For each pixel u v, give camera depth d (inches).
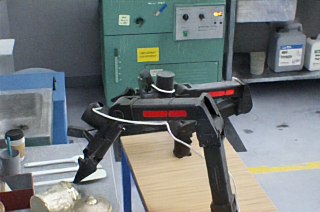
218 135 58.73
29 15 171.72
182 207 71.30
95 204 60.12
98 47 179.80
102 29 155.90
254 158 145.67
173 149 83.32
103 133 62.82
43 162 76.09
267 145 151.65
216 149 59.64
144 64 158.10
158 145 85.13
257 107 172.17
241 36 185.93
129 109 60.53
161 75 75.38
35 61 178.57
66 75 182.34
